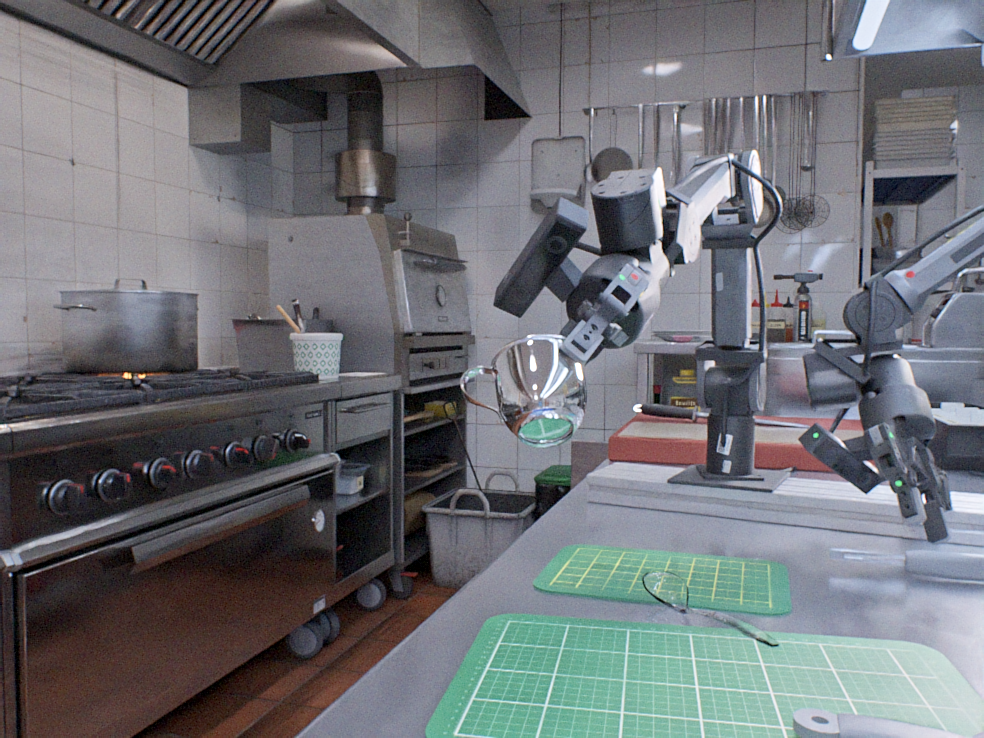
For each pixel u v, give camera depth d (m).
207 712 2.322
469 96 3.884
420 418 3.569
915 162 3.370
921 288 0.965
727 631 0.688
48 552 1.592
